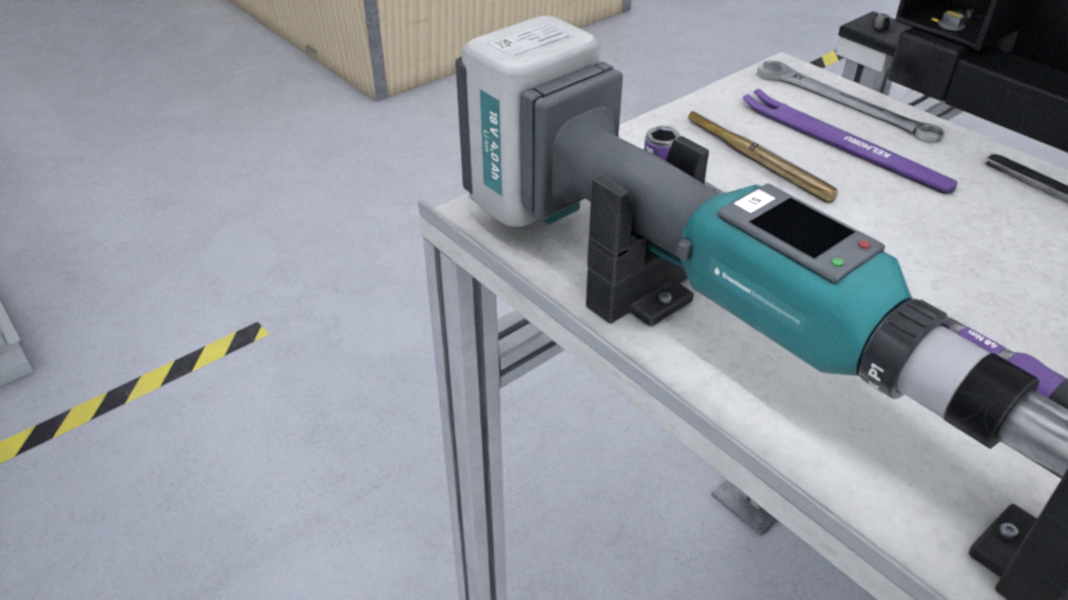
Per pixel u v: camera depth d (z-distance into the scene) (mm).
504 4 2553
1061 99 731
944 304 568
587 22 2813
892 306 419
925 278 588
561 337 559
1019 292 577
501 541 893
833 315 419
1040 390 484
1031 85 746
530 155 546
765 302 450
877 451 476
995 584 416
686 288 567
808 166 693
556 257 604
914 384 410
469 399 732
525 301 575
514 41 551
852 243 436
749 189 477
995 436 393
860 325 417
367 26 2290
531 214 592
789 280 432
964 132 733
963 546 431
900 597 417
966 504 450
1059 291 578
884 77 939
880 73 921
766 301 449
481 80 543
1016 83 753
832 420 493
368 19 2282
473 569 892
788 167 672
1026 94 750
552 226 631
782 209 457
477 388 731
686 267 491
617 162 520
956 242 618
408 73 2453
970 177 682
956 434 485
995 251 611
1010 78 756
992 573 420
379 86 2410
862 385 513
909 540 434
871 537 435
